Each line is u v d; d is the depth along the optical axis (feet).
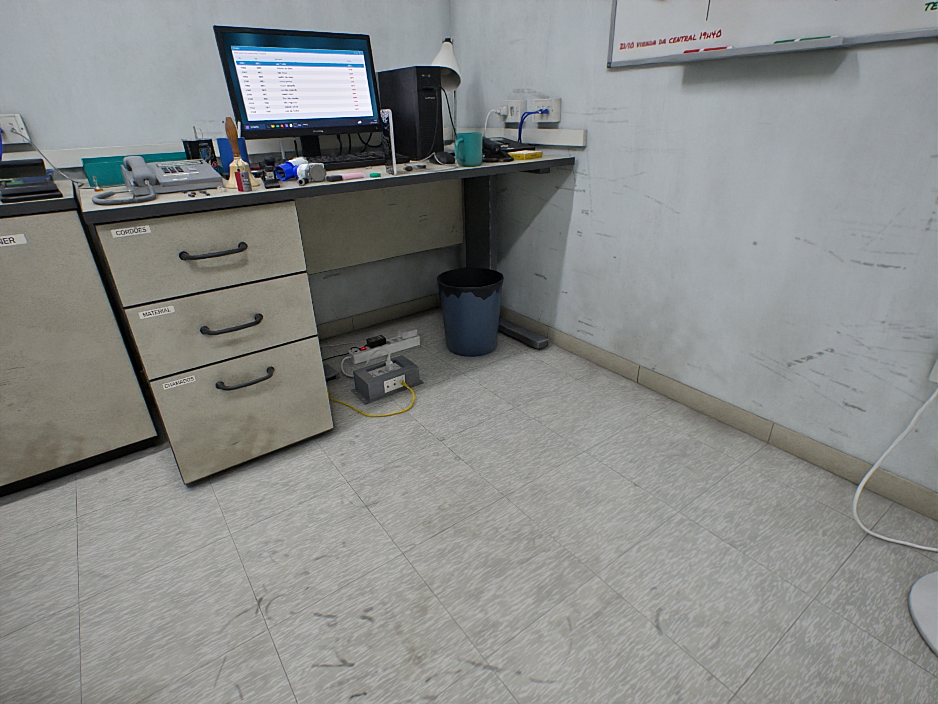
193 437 4.202
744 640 3.028
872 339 3.855
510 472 4.476
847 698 2.720
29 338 3.965
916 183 3.403
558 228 6.199
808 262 4.066
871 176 3.588
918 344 3.635
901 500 3.974
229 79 4.916
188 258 3.637
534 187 6.339
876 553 3.574
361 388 5.713
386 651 3.030
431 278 8.004
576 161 5.688
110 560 3.713
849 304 3.915
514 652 3.002
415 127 5.634
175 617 3.276
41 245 3.817
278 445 4.701
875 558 3.535
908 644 2.977
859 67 3.476
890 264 3.639
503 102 6.203
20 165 3.619
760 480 4.290
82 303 4.091
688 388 5.285
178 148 5.392
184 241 3.675
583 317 6.272
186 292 3.798
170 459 4.786
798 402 4.435
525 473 4.458
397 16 6.334
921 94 3.264
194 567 3.634
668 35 4.434
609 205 5.488
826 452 4.335
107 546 3.836
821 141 3.771
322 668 2.948
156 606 3.353
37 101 4.680
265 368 4.371
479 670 2.912
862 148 3.585
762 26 3.842
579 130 5.457
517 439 4.915
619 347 5.931
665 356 5.440
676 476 4.366
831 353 4.113
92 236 5.264
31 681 2.928
